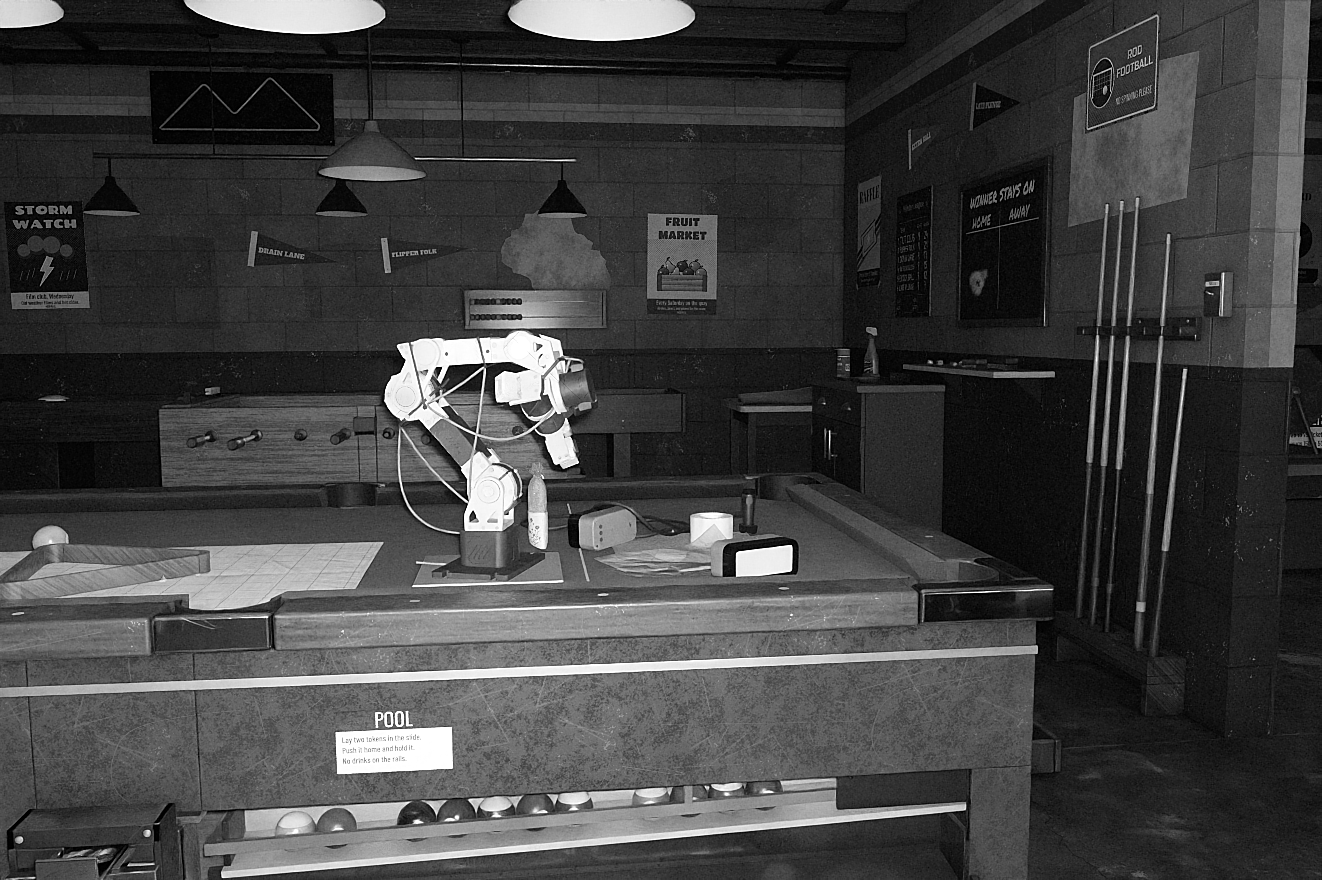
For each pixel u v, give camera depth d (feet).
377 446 12.899
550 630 4.818
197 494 8.176
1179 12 10.841
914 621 5.024
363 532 7.308
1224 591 10.326
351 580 5.876
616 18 7.064
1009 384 14.867
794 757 5.089
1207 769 9.631
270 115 20.726
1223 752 10.014
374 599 4.907
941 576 5.673
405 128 21.103
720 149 21.891
